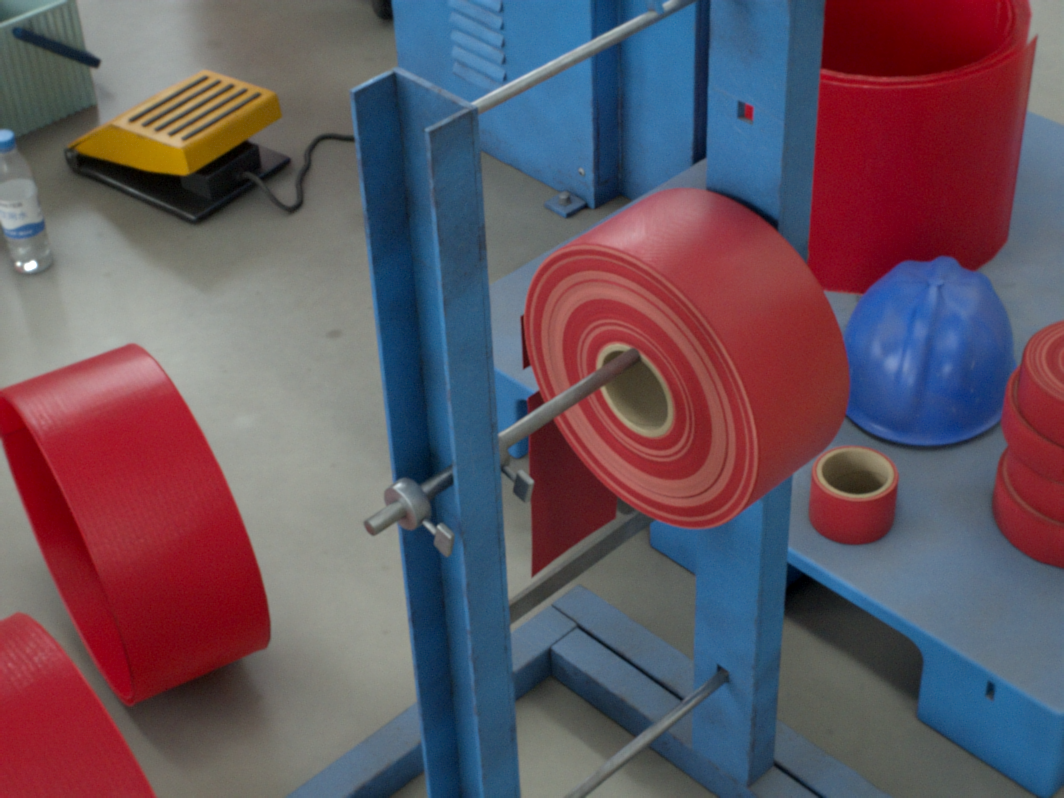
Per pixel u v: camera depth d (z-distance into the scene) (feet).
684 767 6.868
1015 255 8.547
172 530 6.574
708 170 5.230
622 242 5.016
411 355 4.654
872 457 7.184
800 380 4.991
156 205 9.891
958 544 7.112
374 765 6.760
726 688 6.412
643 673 7.092
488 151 10.206
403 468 4.830
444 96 4.092
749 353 4.882
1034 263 8.494
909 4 8.857
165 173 10.075
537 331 5.433
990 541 7.119
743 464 5.018
